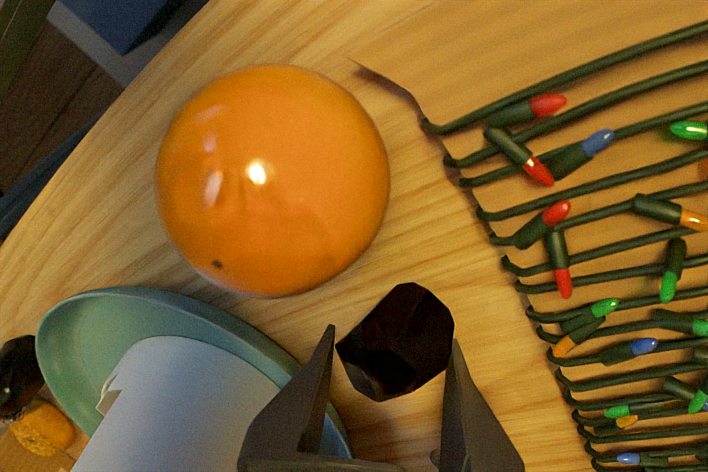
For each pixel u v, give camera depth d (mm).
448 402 235
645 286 163
